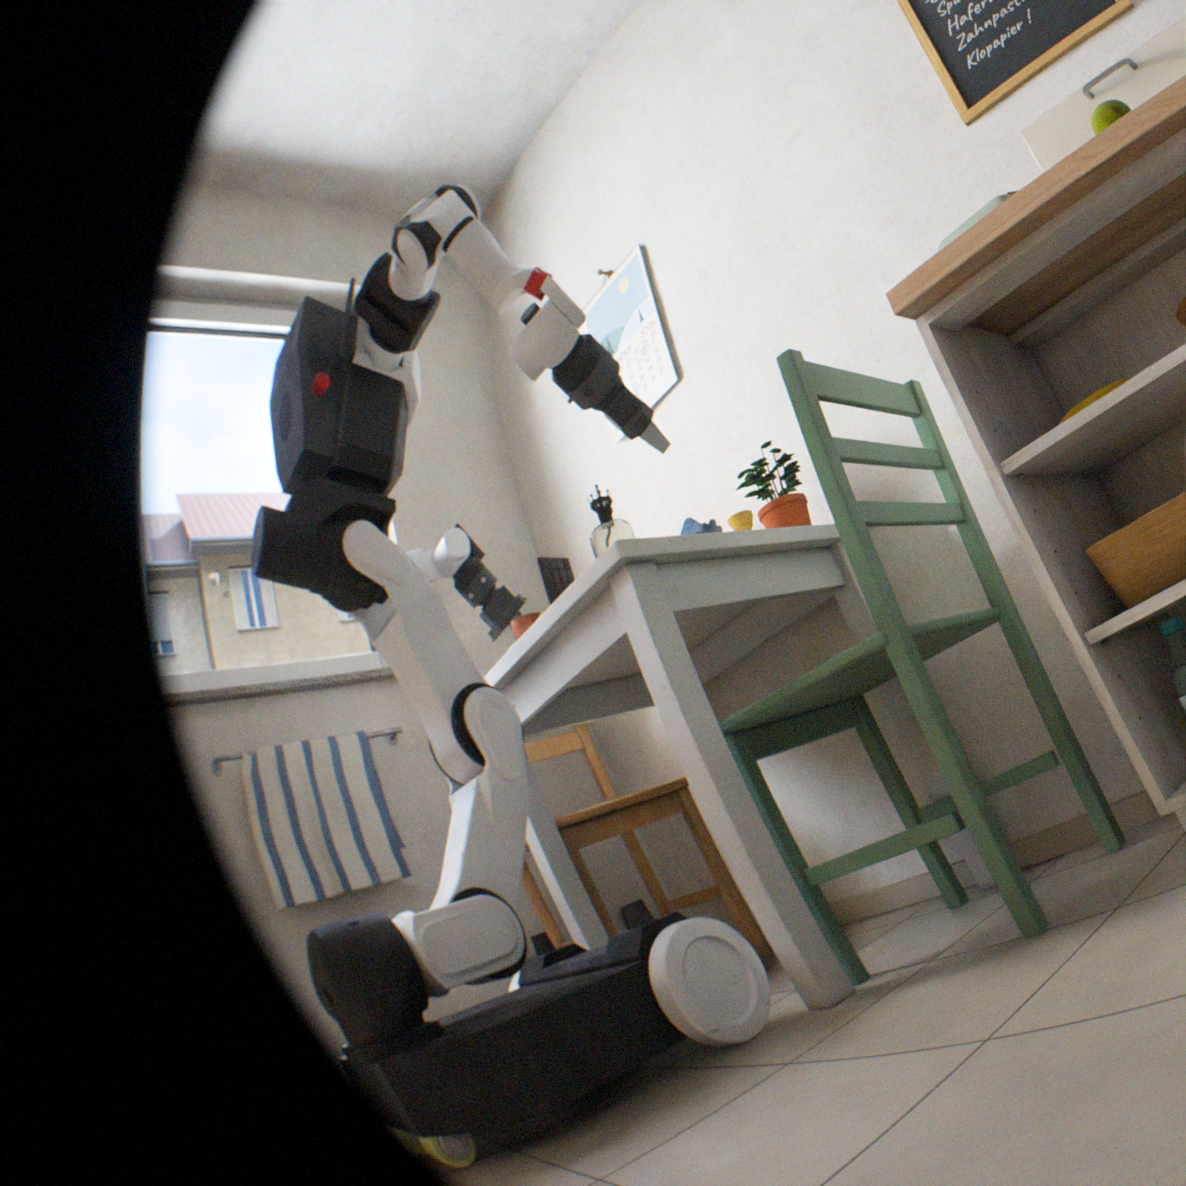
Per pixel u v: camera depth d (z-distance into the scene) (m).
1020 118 1.622
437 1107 0.566
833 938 1.171
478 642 1.926
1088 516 1.418
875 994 1.064
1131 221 1.329
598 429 2.109
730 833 1.120
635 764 2.079
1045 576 1.207
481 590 1.476
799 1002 1.160
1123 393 1.177
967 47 1.660
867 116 1.762
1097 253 1.381
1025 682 1.618
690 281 1.965
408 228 0.896
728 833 1.122
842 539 1.177
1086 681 1.572
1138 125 1.102
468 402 2.229
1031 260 1.252
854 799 1.778
